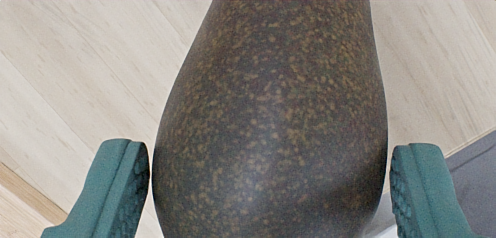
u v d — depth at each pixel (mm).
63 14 314
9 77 330
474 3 302
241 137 131
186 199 136
